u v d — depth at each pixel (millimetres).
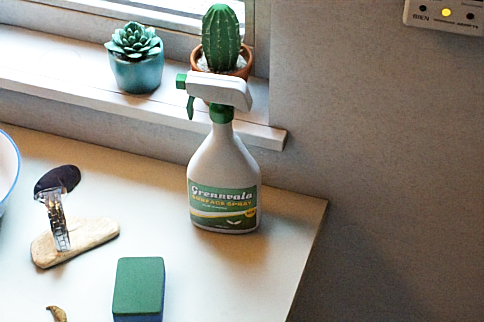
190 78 1004
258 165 1222
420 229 1202
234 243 1162
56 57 1273
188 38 1226
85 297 1095
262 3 1137
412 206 1175
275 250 1152
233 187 1101
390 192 1170
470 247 1194
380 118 1080
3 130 1337
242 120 1167
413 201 1167
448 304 1300
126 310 1041
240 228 1161
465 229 1172
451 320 1326
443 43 969
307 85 1082
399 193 1165
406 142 1094
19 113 1324
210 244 1160
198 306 1084
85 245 1145
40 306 1085
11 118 1340
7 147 1206
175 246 1158
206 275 1121
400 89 1036
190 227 1184
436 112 1043
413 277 1283
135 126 1253
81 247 1142
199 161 1093
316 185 1210
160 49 1179
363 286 1341
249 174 1094
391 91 1043
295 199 1223
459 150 1074
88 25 1276
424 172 1121
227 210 1134
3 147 1214
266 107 1186
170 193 1233
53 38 1310
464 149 1070
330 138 1135
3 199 1113
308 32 1022
